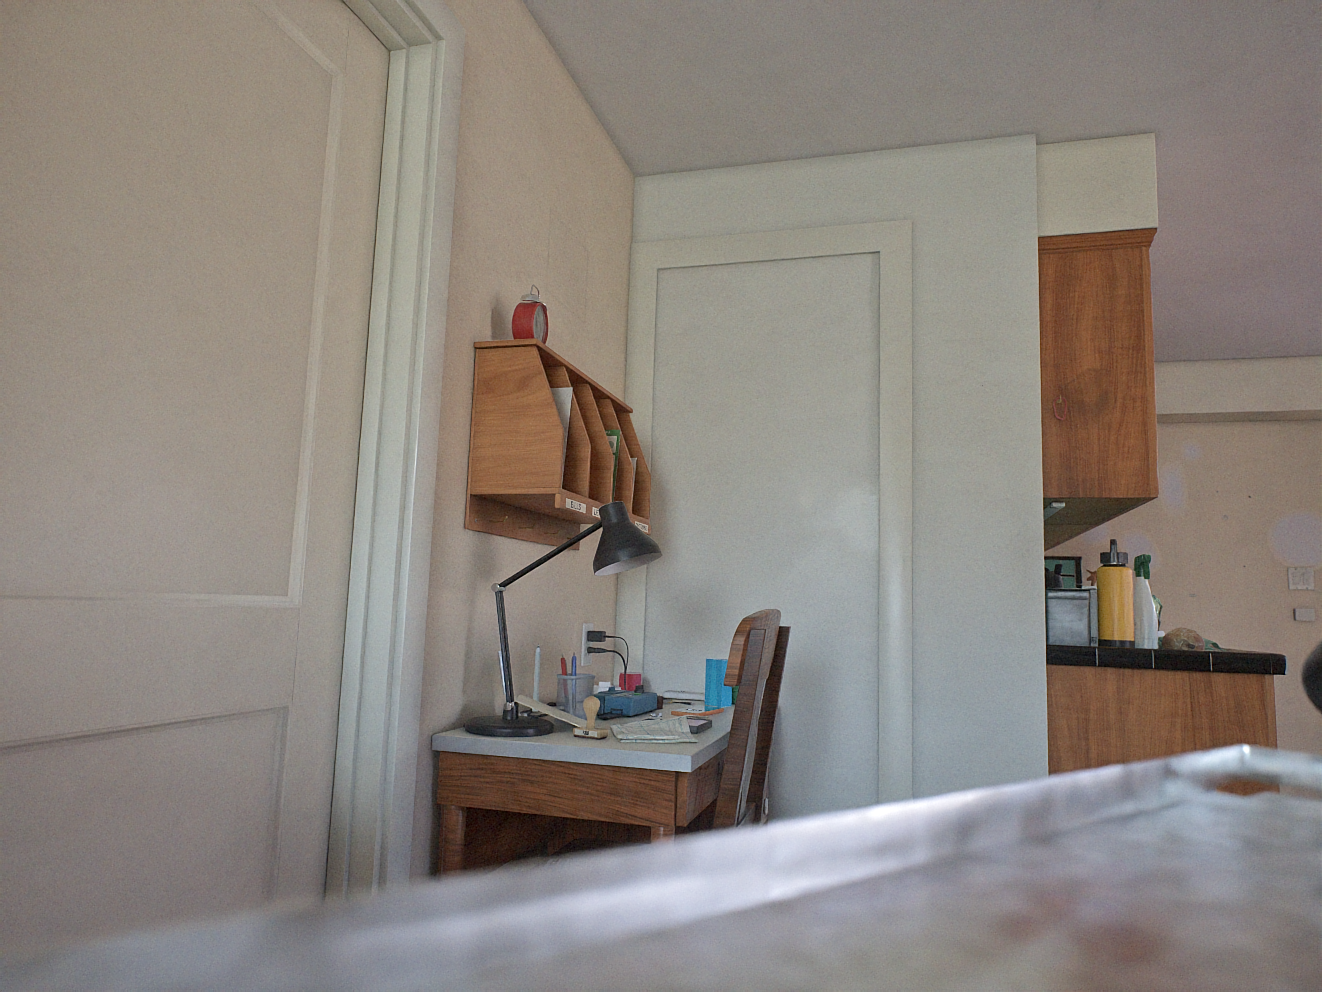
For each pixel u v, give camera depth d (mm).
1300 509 4523
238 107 1272
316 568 1418
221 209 1241
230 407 1257
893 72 2197
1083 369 2416
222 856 1241
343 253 1486
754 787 1872
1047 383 2437
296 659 1372
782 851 251
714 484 2573
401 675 1480
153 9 1130
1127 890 265
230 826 1255
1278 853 314
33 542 975
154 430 1131
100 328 1056
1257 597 4526
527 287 2002
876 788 2343
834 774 2377
